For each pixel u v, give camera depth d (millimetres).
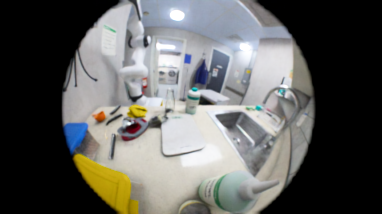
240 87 2139
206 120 412
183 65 2019
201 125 369
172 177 144
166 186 117
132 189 55
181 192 108
